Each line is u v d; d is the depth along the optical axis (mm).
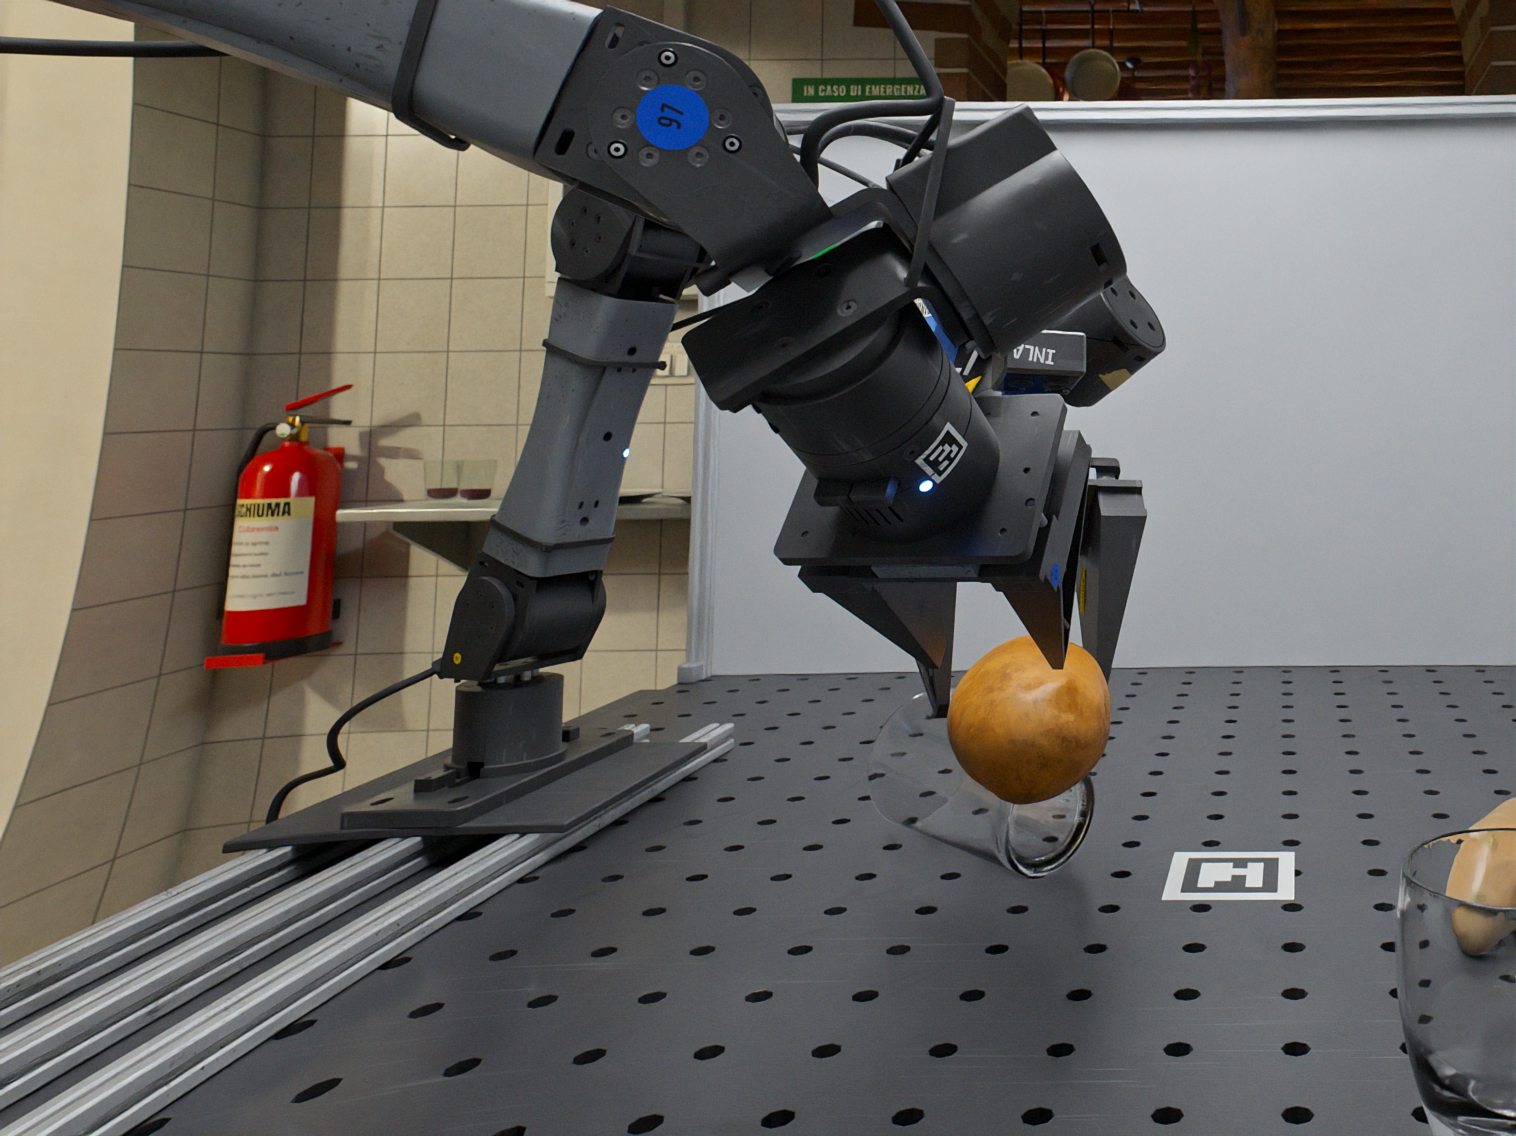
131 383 2326
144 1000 616
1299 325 1342
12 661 2251
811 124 404
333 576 2435
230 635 2330
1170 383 1338
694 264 844
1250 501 1326
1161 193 1358
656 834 813
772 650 1318
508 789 798
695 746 930
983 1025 553
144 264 2348
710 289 397
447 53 379
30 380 2295
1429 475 1326
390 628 2492
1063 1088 501
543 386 825
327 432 2529
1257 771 934
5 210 2324
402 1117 506
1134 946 634
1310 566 1318
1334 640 1311
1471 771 931
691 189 390
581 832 800
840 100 2578
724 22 2599
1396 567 1317
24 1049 578
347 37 372
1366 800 864
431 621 2492
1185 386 1338
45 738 2248
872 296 408
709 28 2598
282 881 753
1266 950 627
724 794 899
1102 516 639
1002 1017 561
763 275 430
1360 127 1362
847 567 489
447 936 662
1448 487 1324
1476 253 1347
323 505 2405
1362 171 1357
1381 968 606
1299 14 6443
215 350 2475
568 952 636
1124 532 641
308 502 2381
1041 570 467
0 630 2256
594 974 610
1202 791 888
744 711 1153
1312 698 1165
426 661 2485
